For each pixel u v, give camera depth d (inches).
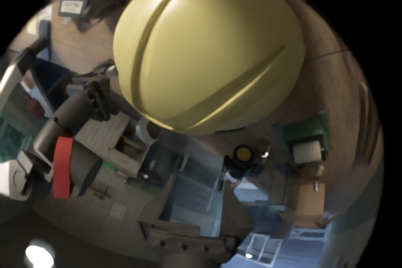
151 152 106.25
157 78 2.71
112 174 89.30
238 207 5.24
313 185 14.09
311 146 7.16
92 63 9.40
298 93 5.78
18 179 3.13
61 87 31.60
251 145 14.18
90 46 7.11
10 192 2.74
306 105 6.07
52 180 4.74
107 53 8.11
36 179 4.22
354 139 3.68
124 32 2.06
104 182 85.73
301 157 8.17
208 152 93.23
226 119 3.44
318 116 5.93
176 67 2.32
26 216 38.93
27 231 29.86
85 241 71.05
